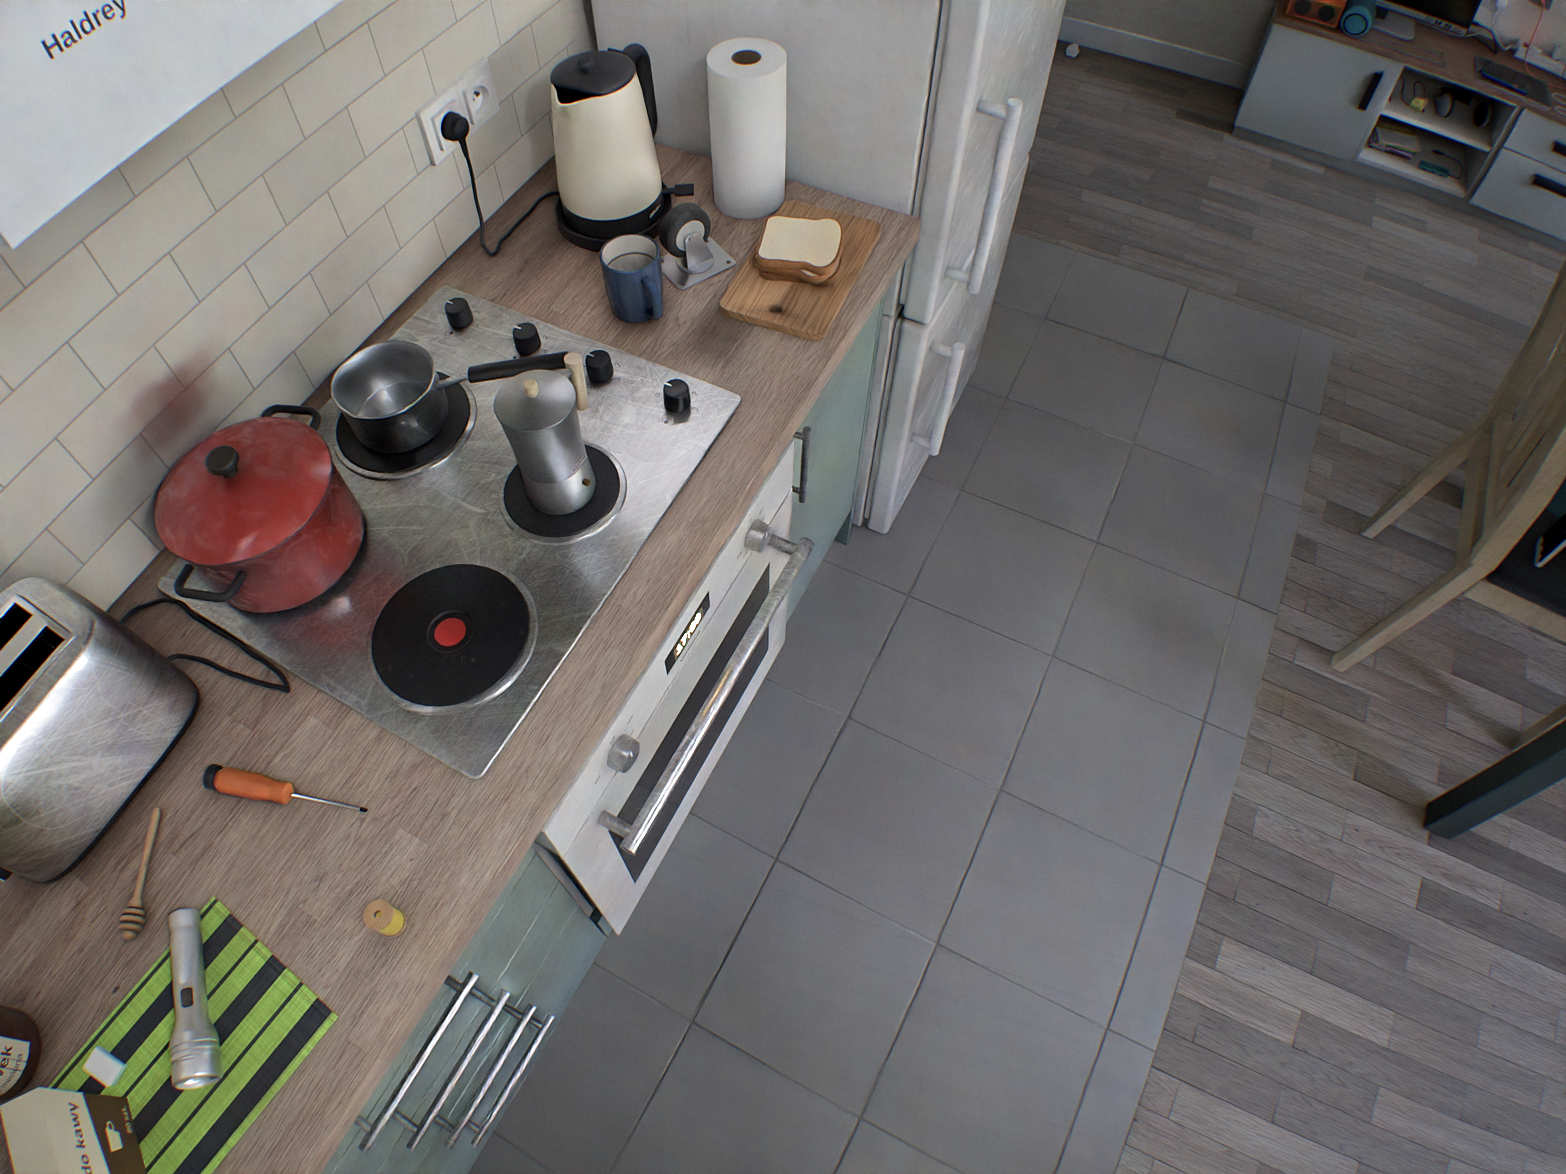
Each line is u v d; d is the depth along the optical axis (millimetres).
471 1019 1105
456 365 1257
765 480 1186
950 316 1714
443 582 1056
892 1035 1586
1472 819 1595
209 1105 777
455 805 926
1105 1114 1487
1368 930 1607
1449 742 1788
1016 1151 1469
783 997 1632
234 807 937
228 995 831
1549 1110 1380
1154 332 2460
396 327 1315
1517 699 1824
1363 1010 1533
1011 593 2051
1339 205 2730
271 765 960
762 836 1792
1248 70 3035
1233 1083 1493
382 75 1132
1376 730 1817
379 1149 997
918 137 1294
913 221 1374
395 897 879
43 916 880
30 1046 793
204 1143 760
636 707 1064
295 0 481
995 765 1840
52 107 391
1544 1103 1390
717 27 1312
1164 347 2428
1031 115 1673
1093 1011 1580
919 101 1248
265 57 973
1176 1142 1452
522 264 1372
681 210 1259
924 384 1751
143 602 1083
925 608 2043
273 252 1099
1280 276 2561
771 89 1228
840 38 1232
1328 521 2101
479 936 1020
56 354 898
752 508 1168
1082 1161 1451
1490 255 2587
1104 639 1976
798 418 1202
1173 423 2286
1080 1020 1574
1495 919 1588
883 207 1395
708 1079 1565
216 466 948
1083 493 2186
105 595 1069
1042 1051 1552
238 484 968
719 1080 1563
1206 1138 1450
